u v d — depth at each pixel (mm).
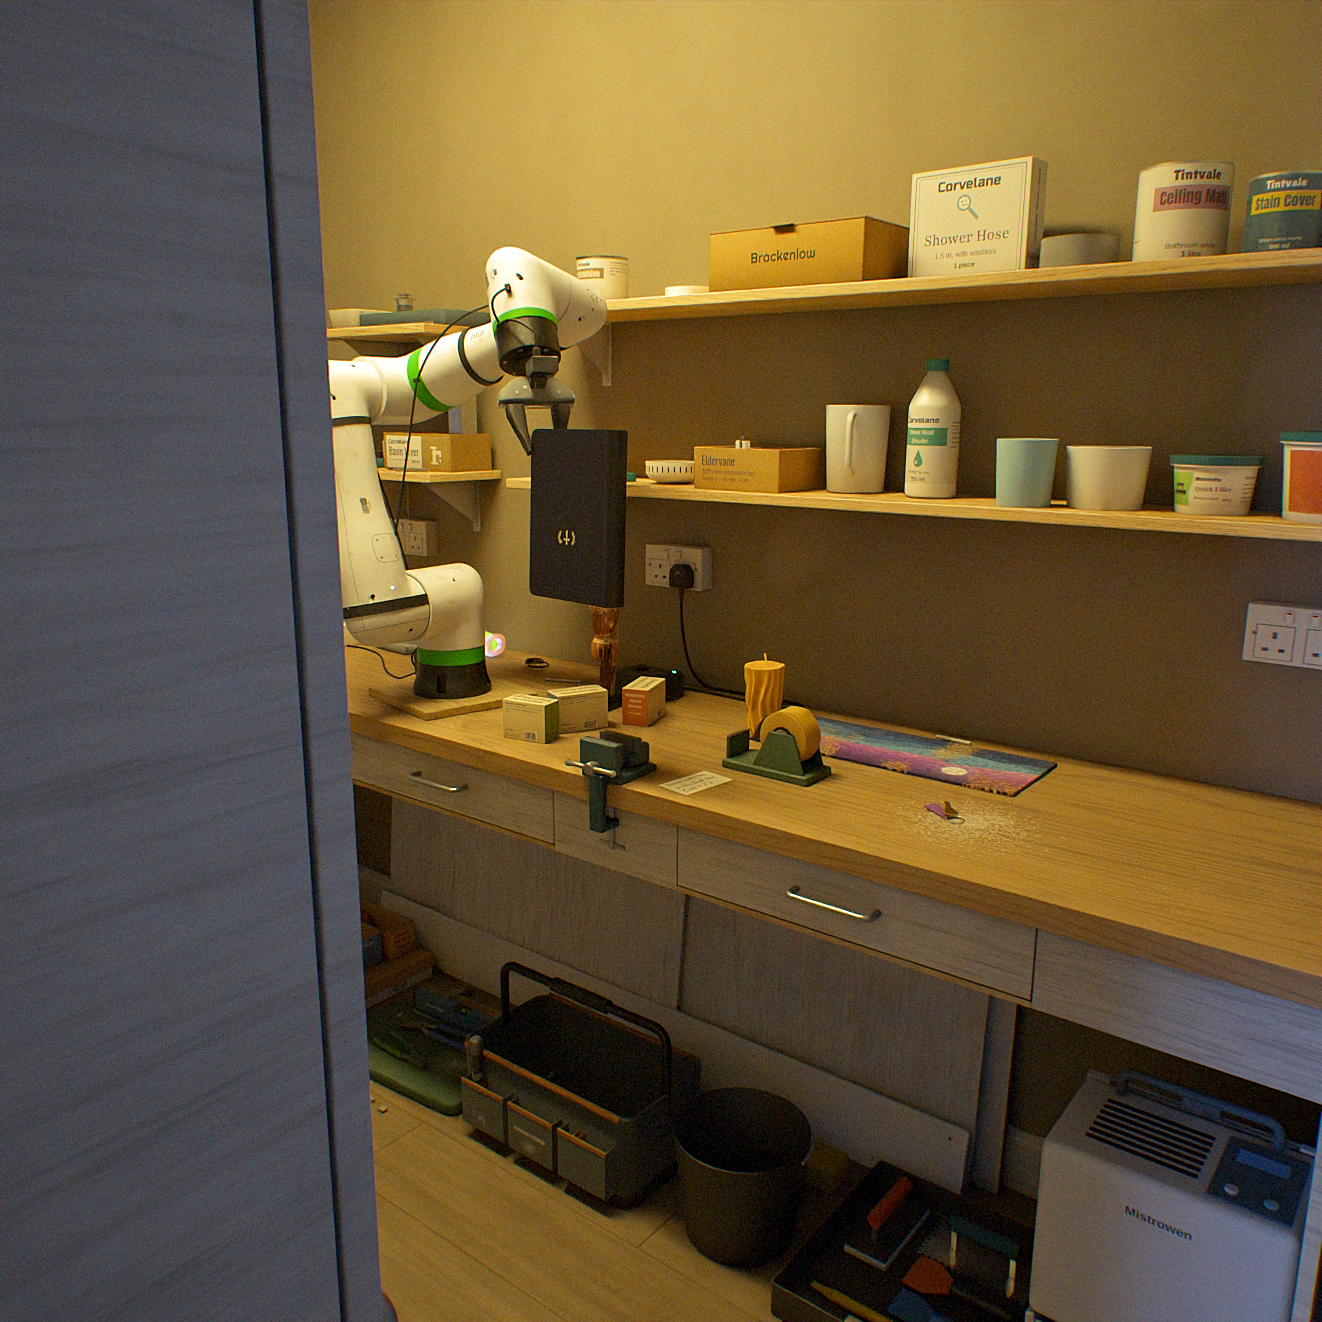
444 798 2043
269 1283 414
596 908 2550
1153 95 1648
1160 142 1652
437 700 2156
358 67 2691
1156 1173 1420
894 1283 1847
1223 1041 1254
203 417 348
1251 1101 1799
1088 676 1848
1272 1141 1491
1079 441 1795
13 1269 337
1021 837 1523
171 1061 370
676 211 2197
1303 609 1604
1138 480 1617
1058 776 1781
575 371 2426
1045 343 1802
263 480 368
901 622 2043
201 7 331
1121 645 1807
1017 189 1661
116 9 312
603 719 2034
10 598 311
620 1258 1902
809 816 1597
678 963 2412
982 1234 1874
